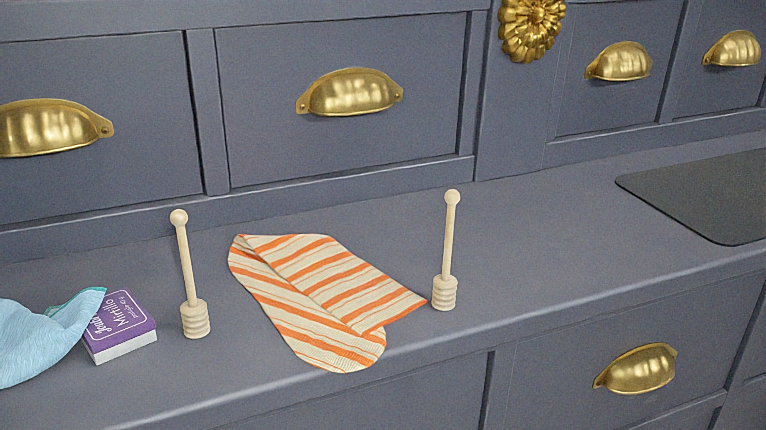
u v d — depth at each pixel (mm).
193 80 567
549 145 769
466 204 697
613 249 621
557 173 773
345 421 541
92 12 507
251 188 643
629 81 787
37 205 569
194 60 559
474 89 692
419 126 693
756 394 841
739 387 798
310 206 673
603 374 666
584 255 610
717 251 622
